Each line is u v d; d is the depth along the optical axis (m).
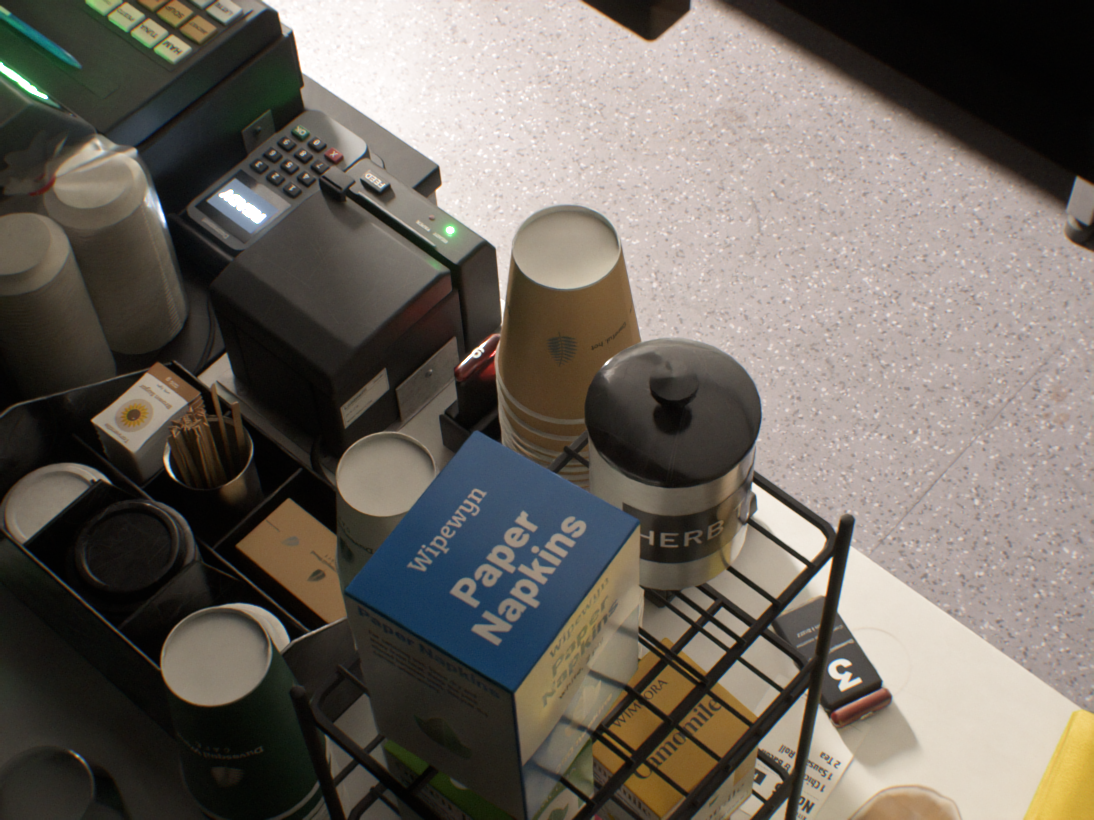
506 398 1.146
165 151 1.679
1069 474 2.609
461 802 0.932
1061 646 2.470
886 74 3.017
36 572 1.392
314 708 0.924
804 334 2.749
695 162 2.930
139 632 1.363
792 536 1.537
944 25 0.544
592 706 0.884
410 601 0.792
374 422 1.573
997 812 1.406
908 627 1.490
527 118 2.989
